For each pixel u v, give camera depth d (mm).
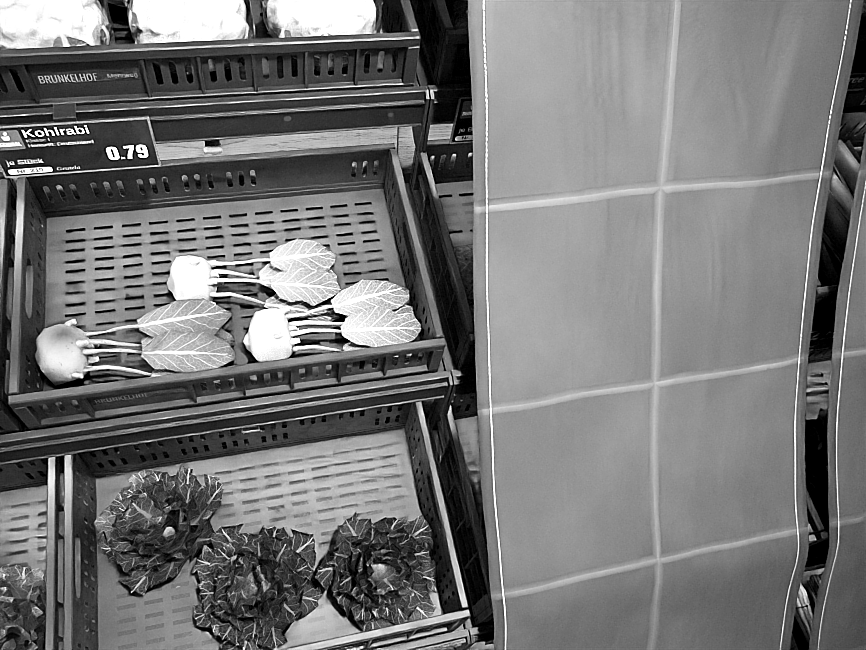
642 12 1012
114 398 1071
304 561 1279
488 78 983
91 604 1238
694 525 1275
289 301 1231
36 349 1117
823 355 1688
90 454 1385
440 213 1250
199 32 1001
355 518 1310
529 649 1253
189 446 1354
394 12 1134
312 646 1146
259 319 1136
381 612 1269
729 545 1293
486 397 1134
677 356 1198
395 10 1126
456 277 1192
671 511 1257
